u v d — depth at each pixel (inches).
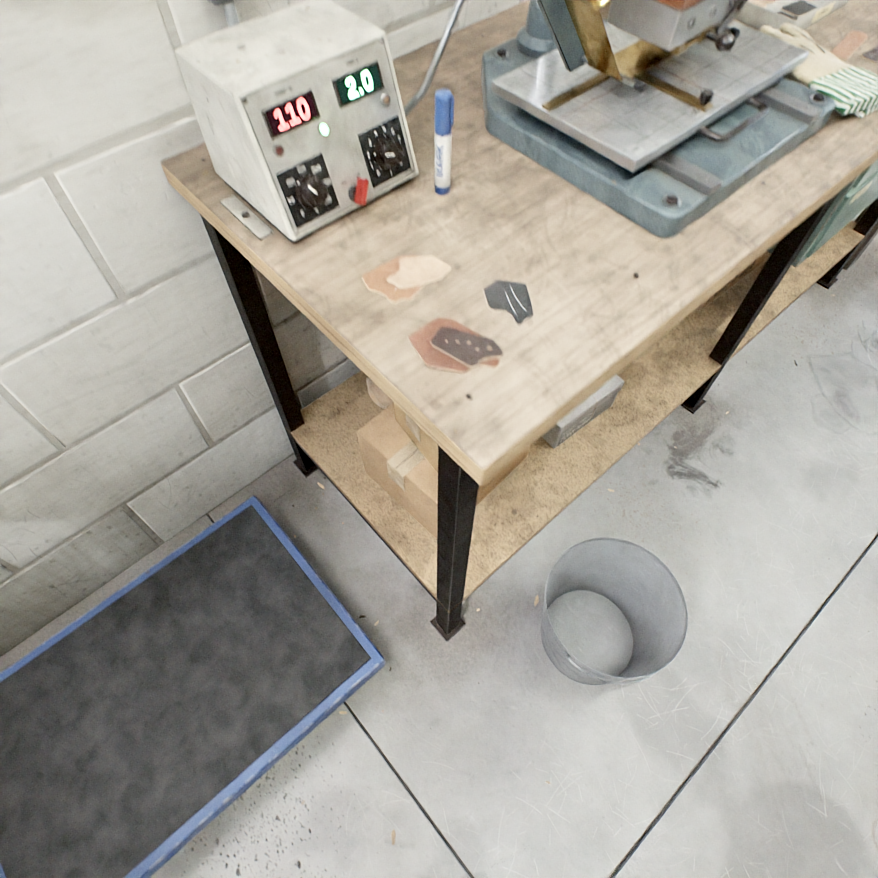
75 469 43.44
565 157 30.71
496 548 48.22
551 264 28.25
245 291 39.86
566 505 50.32
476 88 36.71
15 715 42.80
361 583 54.71
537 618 52.93
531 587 54.44
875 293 74.22
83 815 39.53
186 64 26.03
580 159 30.41
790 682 49.99
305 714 42.75
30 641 52.07
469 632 52.30
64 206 31.40
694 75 31.73
